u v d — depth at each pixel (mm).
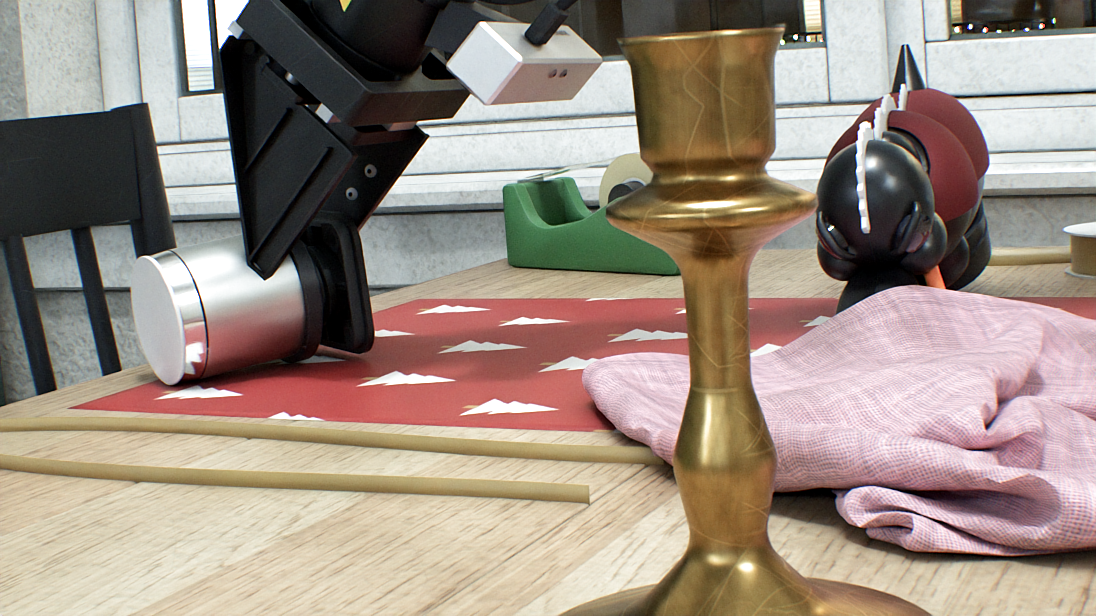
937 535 371
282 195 671
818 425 412
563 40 661
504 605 366
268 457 535
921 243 626
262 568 407
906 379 459
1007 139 1085
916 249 627
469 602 369
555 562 396
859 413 449
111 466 515
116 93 1434
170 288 659
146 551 429
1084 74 1090
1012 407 436
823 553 386
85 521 465
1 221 900
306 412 606
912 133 686
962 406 422
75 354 1376
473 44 607
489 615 359
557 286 924
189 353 664
